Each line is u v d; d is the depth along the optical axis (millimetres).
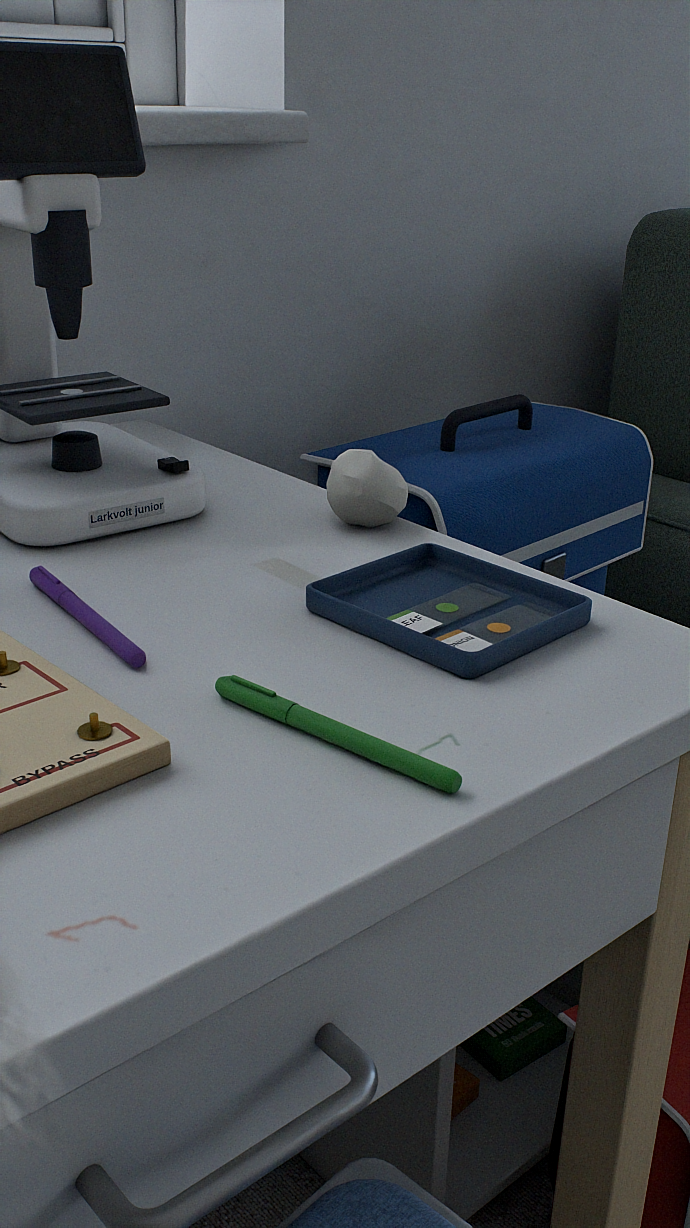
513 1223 1113
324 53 1025
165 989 364
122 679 546
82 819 441
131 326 987
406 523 750
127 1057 362
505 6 1143
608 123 1292
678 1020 926
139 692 535
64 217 681
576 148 1271
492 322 1272
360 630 593
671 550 1164
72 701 500
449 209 1179
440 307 1214
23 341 772
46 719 486
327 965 434
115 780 459
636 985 629
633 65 1289
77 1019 347
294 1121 403
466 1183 1086
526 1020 1245
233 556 691
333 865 418
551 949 540
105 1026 352
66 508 688
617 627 610
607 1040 657
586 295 1360
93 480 727
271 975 395
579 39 1222
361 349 1162
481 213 1210
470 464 912
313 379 1134
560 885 527
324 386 1145
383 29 1058
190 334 1027
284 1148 394
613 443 998
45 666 530
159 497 723
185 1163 416
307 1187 1145
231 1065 416
